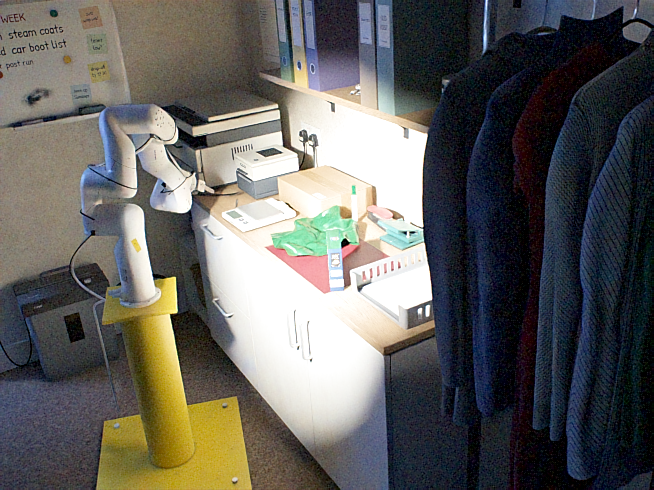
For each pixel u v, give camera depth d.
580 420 1.088
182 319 3.236
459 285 1.275
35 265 2.866
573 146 0.957
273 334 2.273
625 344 1.032
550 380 1.153
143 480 2.286
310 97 2.630
